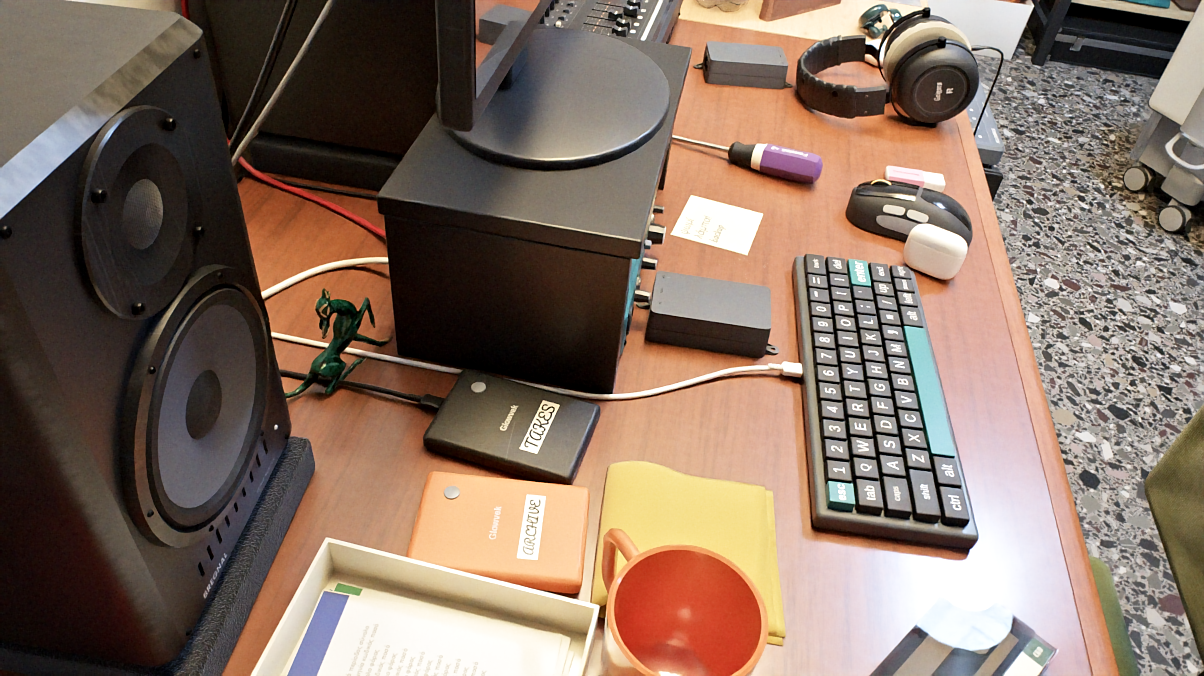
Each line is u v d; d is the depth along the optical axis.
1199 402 1.837
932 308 0.793
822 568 0.578
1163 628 1.421
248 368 0.485
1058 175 2.512
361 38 0.766
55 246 0.314
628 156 0.660
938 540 0.592
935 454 0.630
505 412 0.640
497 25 0.457
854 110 1.018
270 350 0.505
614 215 0.600
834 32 1.250
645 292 0.726
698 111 1.039
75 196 0.321
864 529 0.594
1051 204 2.389
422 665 0.497
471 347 0.675
